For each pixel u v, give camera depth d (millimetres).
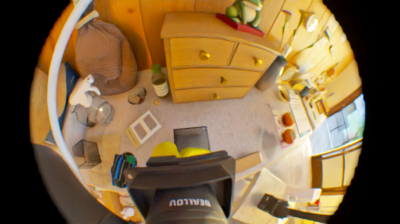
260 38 165
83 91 144
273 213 199
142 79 360
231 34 136
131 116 296
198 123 313
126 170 66
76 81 207
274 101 398
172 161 89
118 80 278
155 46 296
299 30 189
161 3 157
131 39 236
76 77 203
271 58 181
